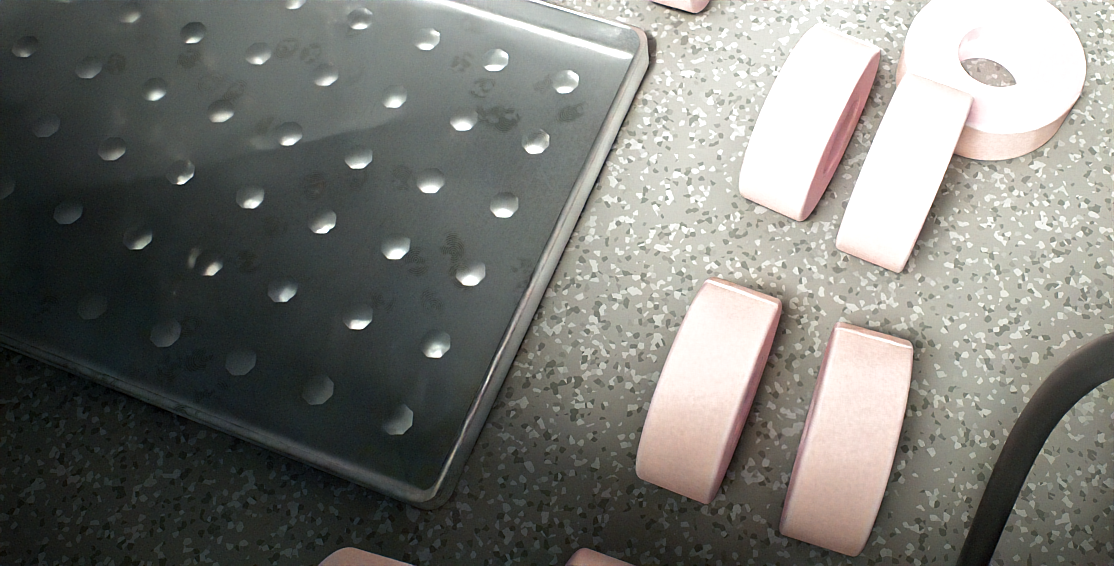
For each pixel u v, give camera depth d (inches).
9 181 16.24
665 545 13.81
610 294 15.39
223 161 16.36
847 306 15.24
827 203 15.99
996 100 15.60
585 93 16.80
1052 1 17.58
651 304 15.31
